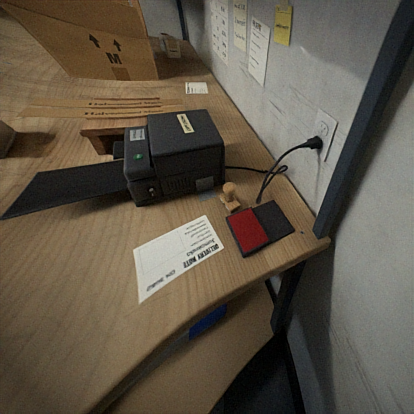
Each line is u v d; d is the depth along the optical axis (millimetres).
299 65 559
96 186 532
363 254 481
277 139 751
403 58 294
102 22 966
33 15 932
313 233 556
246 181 665
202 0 1264
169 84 1137
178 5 1738
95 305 413
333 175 442
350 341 594
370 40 369
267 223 555
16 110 792
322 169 554
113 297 417
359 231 478
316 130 536
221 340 925
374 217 433
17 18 931
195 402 855
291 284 701
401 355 461
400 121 348
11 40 1162
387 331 473
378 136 390
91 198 556
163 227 512
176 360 897
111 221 513
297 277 689
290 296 776
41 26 945
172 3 1770
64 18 943
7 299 435
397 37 280
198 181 580
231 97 1134
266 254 495
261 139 881
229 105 1048
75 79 1011
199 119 617
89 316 406
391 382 505
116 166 586
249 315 982
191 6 1548
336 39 434
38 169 618
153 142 508
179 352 907
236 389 1012
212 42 1258
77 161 645
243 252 477
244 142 825
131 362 372
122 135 756
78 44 981
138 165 489
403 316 428
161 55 1478
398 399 503
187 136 545
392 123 361
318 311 719
